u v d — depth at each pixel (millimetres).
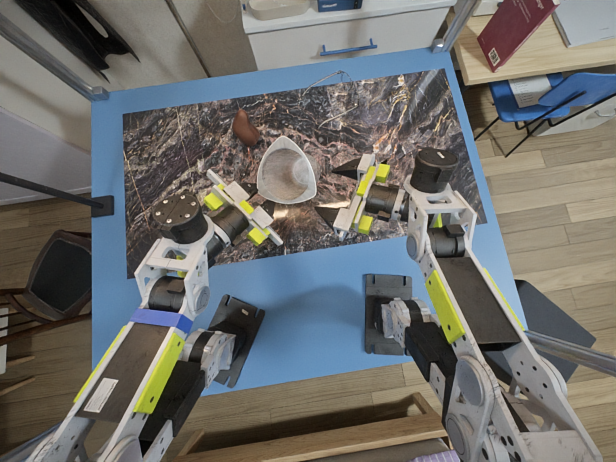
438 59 753
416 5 838
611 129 1674
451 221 376
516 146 1532
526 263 1527
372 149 703
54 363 1446
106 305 637
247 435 1378
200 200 680
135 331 301
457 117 718
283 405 1402
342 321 627
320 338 621
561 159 1640
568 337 1044
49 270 1067
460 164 694
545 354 1033
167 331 303
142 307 320
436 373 321
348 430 1176
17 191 1408
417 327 418
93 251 661
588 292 1496
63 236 1094
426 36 977
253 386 603
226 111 725
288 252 655
